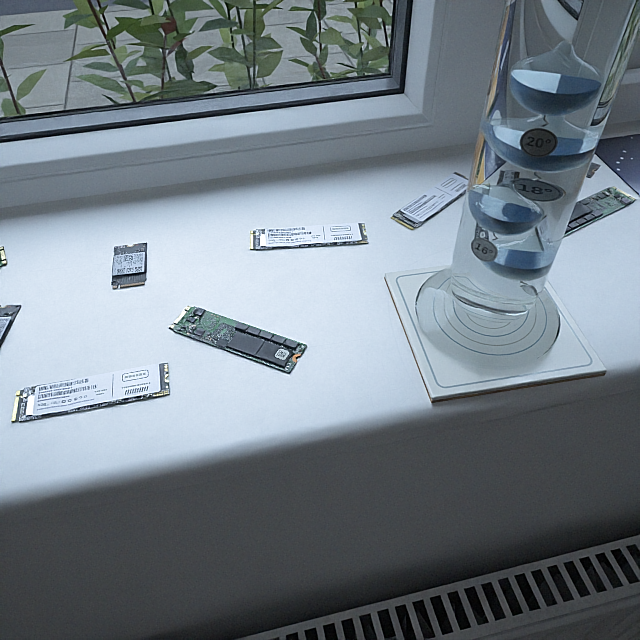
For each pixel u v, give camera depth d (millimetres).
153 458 279
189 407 299
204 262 378
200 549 427
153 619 506
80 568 404
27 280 368
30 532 354
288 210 416
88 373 316
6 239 396
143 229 402
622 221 402
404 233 396
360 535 478
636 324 336
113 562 409
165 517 379
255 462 288
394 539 502
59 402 301
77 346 329
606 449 468
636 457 496
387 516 463
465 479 446
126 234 399
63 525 357
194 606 507
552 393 310
